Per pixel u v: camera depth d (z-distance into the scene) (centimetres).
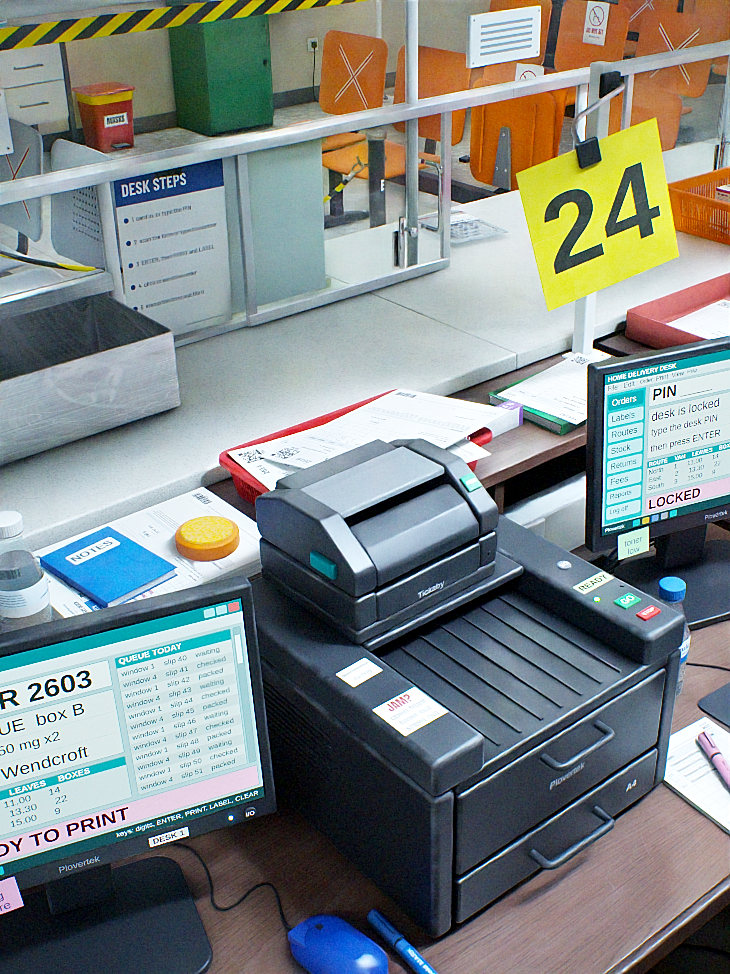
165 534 150.7
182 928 125.4
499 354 195.0
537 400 182.2
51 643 108.2
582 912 127.9
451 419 163.2
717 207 237.2
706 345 161.6
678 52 251.9
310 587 131.2
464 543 135.2
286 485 133.9
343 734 124.3
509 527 148.5
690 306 216.8
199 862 135.2
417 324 207.0
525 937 125.2
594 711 126.9
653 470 165.3
